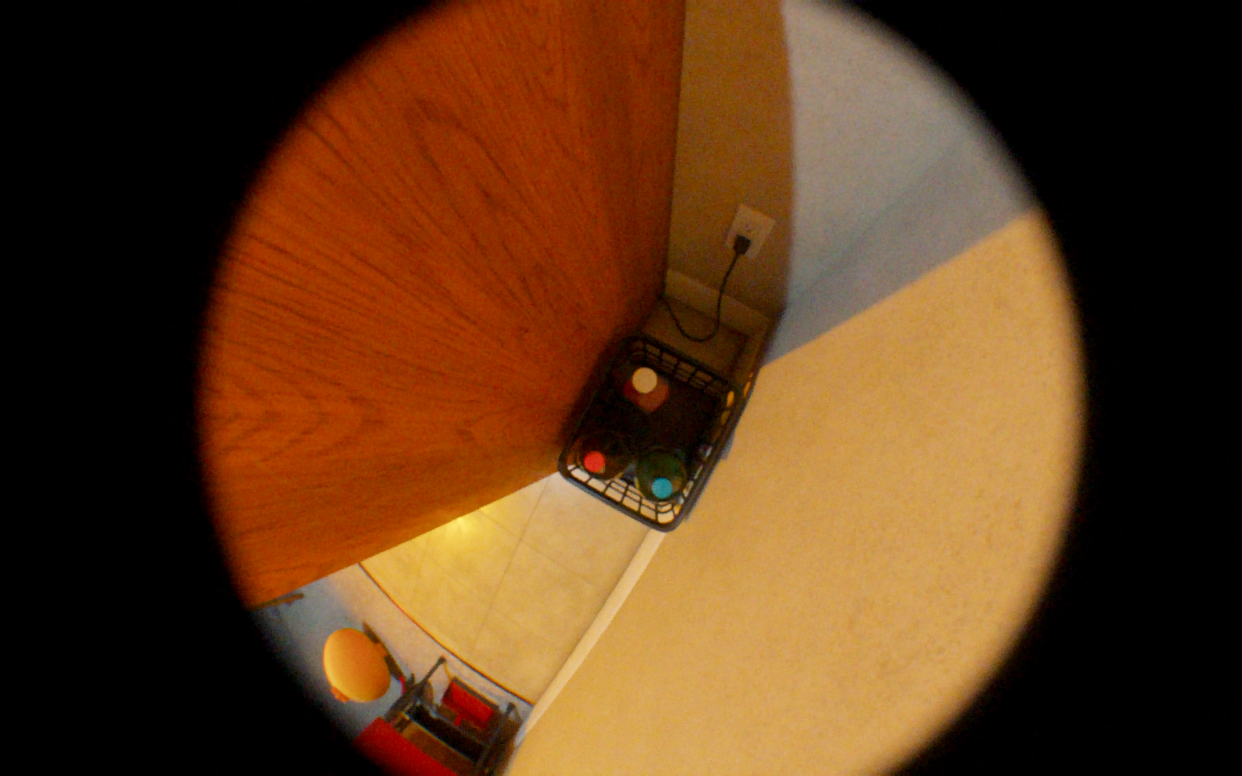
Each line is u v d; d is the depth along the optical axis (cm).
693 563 35.1
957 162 9.8
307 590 73.1
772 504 24.9
